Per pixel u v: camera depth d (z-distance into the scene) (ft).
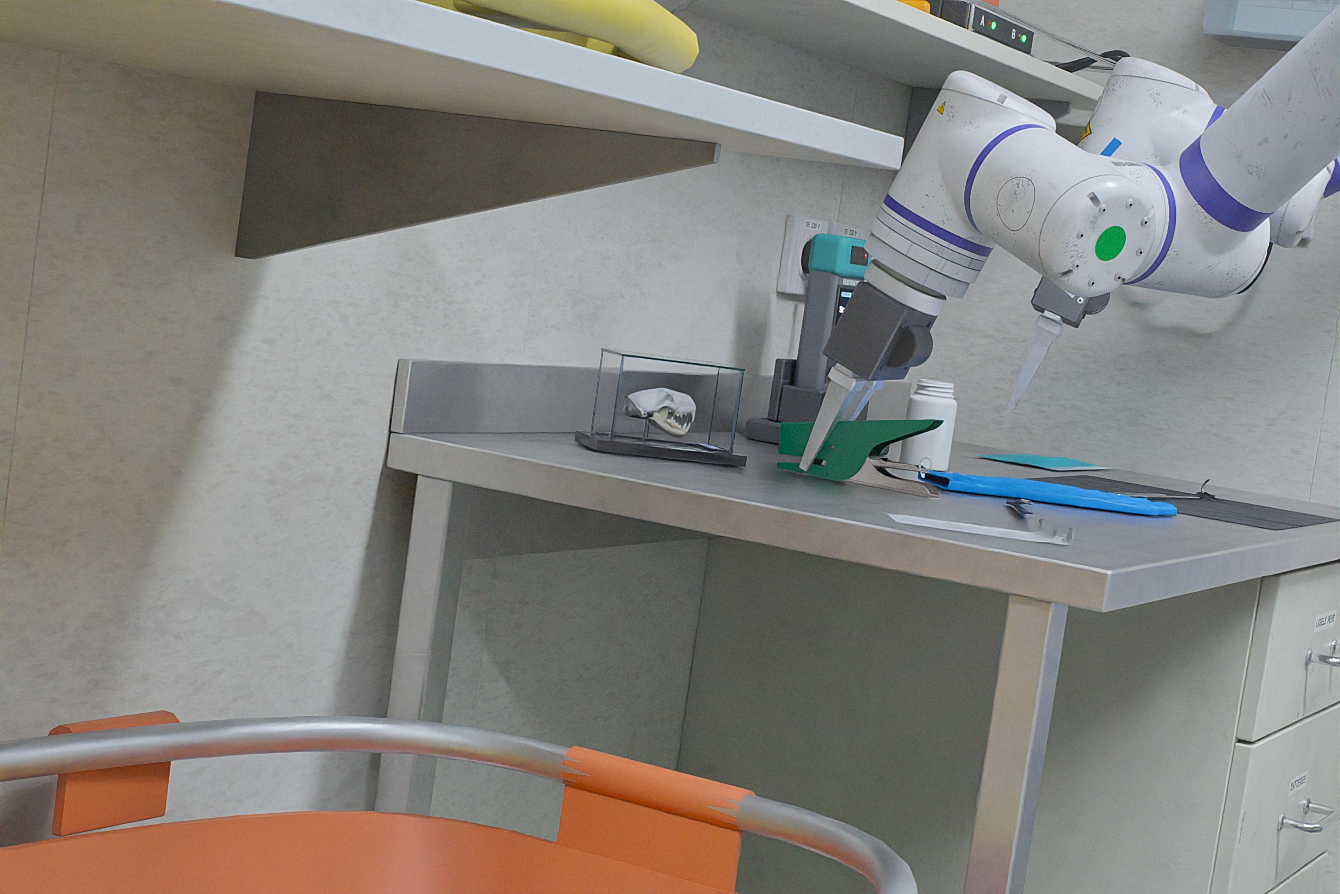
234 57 4.292
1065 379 9.088
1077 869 7.459
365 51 3.639
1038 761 5.543
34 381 5.081
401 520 6.409
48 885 4.894
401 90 4.645
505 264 6.659
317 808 6.278
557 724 7.349
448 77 4.011
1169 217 6.171
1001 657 5.518
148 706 5.594
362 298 6.086
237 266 5.622
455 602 6.345
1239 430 8.771
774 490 6.151
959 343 9.292
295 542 6.003
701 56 7.466
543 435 6.838
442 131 5.324
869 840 5.018
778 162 8.066
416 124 5.357
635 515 5.937
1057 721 7.488
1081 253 5.985
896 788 7.749
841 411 6.602
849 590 7.824
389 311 6.201
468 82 4.075
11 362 5.010
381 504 6.313
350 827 5.506
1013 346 9.187
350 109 5.443
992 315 9.226
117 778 5.114
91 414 5.257
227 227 5.566
